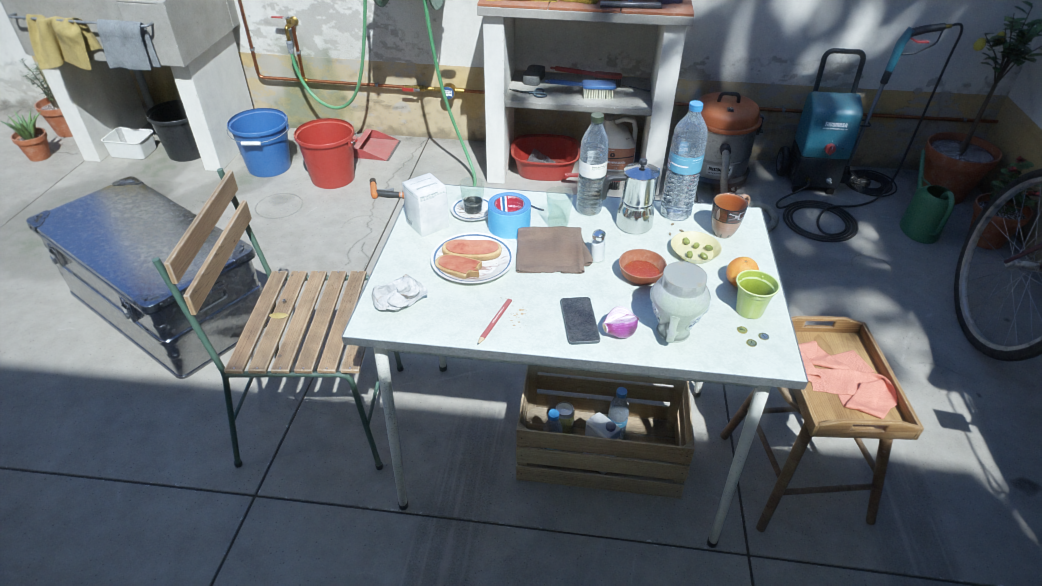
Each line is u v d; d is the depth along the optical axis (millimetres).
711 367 1432
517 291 1616
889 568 1880
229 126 3326
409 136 3784
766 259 1722
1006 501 2047
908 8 3061
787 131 3494
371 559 1881
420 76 3550
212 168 3462
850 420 1635
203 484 2060
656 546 1919
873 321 2649
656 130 3120
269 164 3380
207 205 1778
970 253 2662
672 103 3028
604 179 1724
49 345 2506
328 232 3070
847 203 3296
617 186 3399
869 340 1885
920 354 2514
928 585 1846
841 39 3178
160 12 2902
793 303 2726
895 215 3219
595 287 1631
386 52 3491
